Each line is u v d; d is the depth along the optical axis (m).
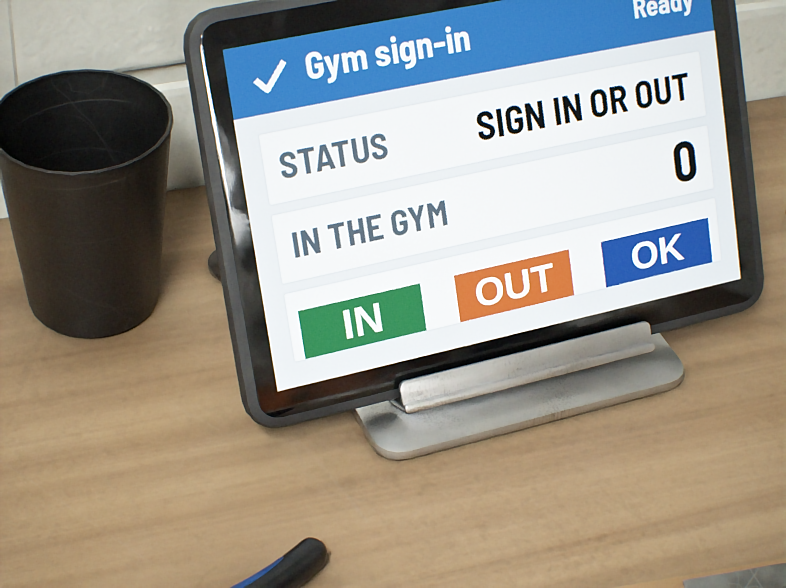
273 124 0.732
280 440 0.774
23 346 0.812
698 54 0.796
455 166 0.764
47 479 0.749
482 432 0.776
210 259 0.859
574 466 0.769
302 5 0.728
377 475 0.760
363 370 0.765
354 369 0.763
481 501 0.751
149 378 0.799
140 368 0.804
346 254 0.753
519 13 0.762
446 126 0.759
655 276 0.808
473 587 0.715
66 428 0.773
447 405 0.786
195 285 0.850
